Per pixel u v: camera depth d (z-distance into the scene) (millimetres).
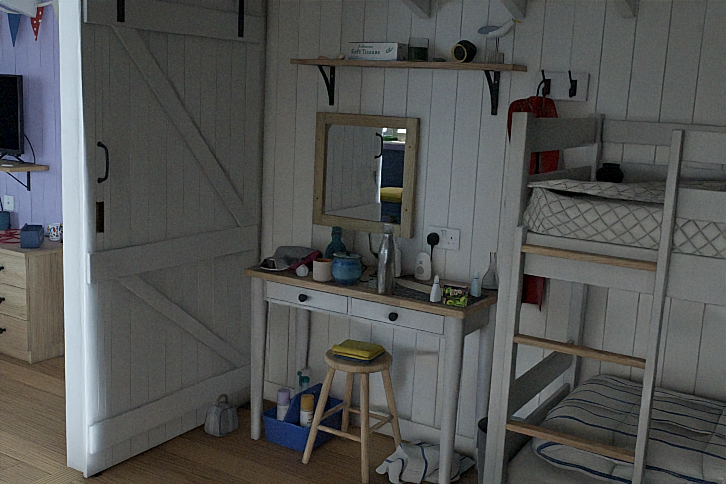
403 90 3376
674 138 2040
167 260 3275
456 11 3210
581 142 2782
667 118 2851
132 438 3267
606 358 2204
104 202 2983
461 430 3438
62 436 3461
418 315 3024
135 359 3223
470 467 3355
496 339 2403
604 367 3082
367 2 3412
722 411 2650
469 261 3319
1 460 3217
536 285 3171
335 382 3752
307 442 3312
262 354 3462
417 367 3511
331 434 3557
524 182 2320
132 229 3117
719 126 2722
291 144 3709
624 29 2888
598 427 2463
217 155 3473
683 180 2802
